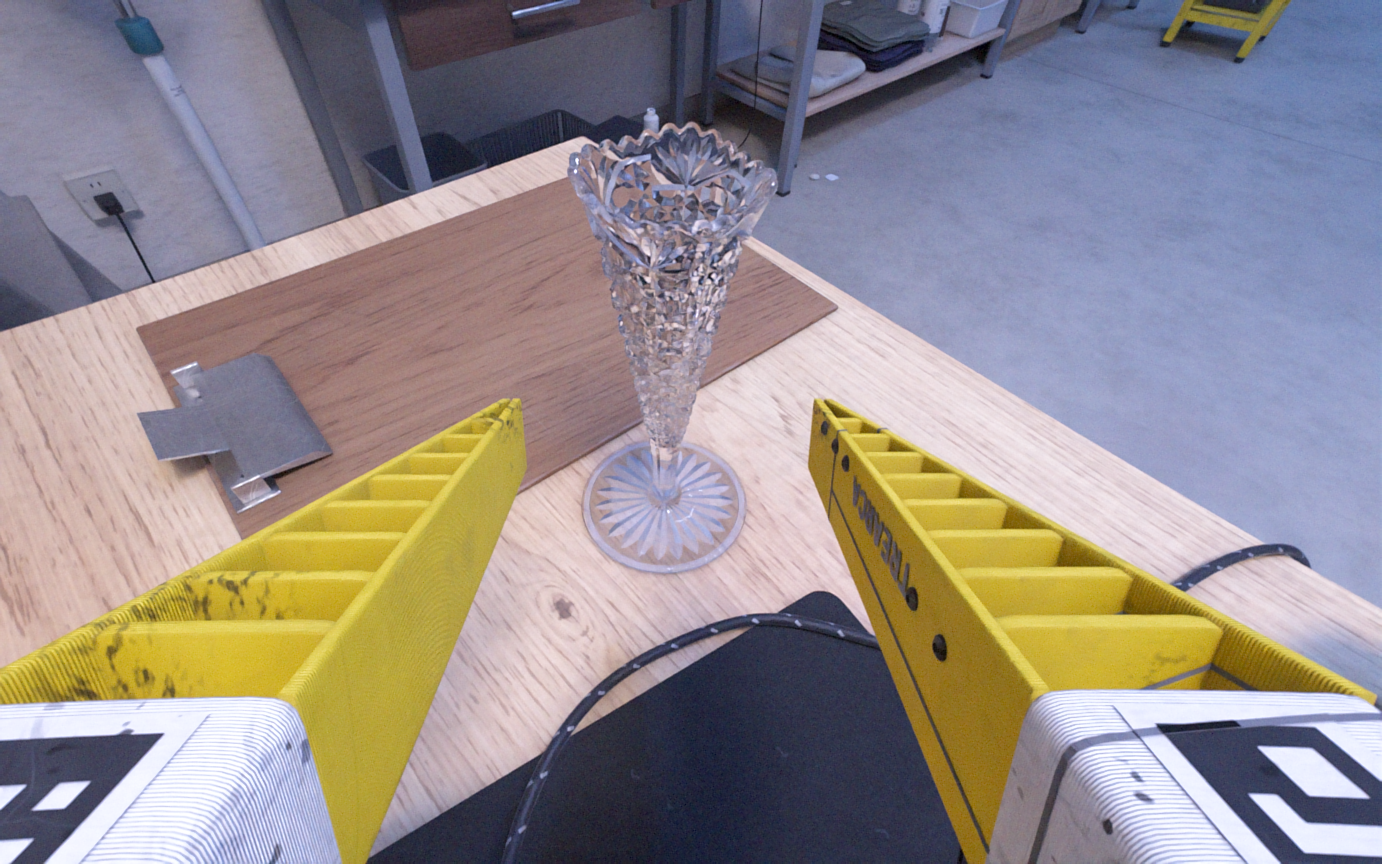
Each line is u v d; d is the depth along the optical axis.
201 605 0.083
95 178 1.352
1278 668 0.069
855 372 0.369
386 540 0.091
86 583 0.274
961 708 0.078
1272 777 0.054
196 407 0.319
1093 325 1.673
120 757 0.055
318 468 0.310
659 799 0.223
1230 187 2.148
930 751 0.087
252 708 0.060
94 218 1.387
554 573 0.282
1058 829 0.059
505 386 0.348
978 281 1.782
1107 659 0.075
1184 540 0.303
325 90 1.552
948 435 0.340
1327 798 0.052
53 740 0.057
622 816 0.219
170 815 0.051
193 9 1.327
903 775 0.230
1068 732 0.059
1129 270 1.835
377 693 0.079
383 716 0.080
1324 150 2.319
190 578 0.082
